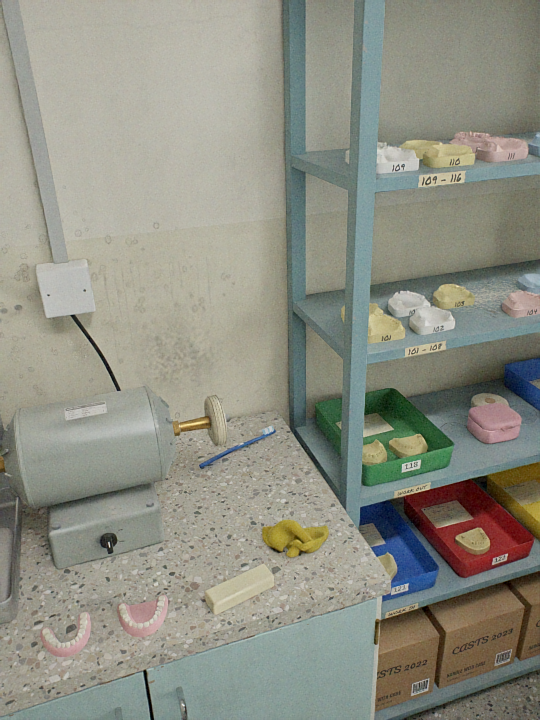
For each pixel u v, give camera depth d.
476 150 1.046
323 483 1.120
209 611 0.873
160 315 1.194
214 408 0.999
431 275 1.360
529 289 1.218
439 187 1.275
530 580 1.575
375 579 0.916
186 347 1.240
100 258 1.111
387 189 0.894
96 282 1.127
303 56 1.038
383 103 1.161
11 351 1.130
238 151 1.111
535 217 1.385
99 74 0.991
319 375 1.375
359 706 1.027
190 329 1.227
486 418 1.283
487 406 1.326
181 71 1.027
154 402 0.954
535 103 1.265
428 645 1.439
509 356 1.538
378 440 1.301
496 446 1.277
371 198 0.889
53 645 0.817
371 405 1.397
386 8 1.092
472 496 1.602
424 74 1.164
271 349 1.307
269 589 0.905
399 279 1.337
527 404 1.422
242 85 1.067
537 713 1.642
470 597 1.531
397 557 1.433
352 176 0.882
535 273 1.332
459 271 1.380
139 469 0.935
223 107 1.072
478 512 1.564
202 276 1.188
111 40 0.977
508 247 1.396
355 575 0.924
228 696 0.910
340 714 1.019
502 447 1.274
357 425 1.061
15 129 0.985
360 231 0.906
